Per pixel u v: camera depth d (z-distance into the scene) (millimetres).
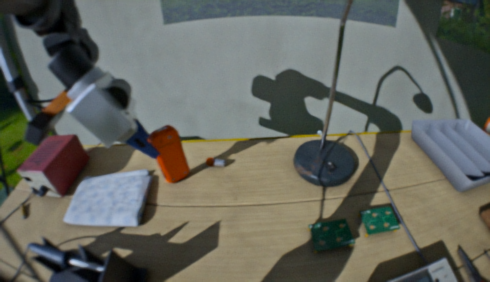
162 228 323
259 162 461
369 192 374
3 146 1779
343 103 635
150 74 555
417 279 192
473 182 288
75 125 641
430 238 266
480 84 583
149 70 547
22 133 2060
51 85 528
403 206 332
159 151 349
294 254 284
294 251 288
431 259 234
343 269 255
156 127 671
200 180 419
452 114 681
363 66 556
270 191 392
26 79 493
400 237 281
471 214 279
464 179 307
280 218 340
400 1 426
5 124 2387
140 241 298
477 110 667
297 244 298
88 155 463
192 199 378
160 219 338
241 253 289
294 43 523
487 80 568
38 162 324
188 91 603
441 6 416
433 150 413
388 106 641
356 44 517
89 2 396
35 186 330
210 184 410
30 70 476
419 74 567
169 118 655
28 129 174
